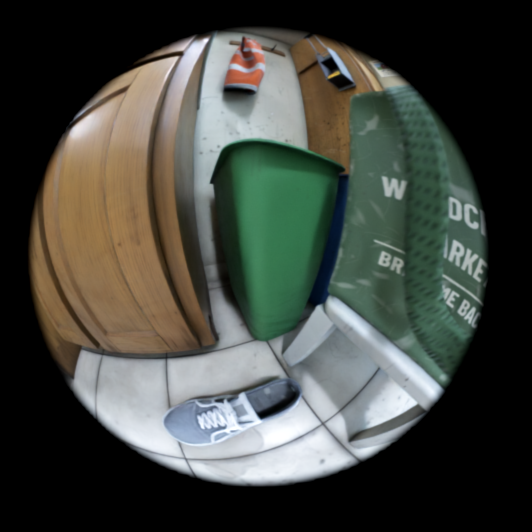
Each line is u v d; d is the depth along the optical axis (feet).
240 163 0.449
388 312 0.323
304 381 0.698
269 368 0.845
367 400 0.344
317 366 0.804
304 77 0.793
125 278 0.348
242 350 1.013
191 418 0.292
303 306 1.039
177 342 0.549
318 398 0.531
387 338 0.288
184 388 0.587
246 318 1.183
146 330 0.472
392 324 0.288
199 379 0.699
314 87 0.858
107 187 0.205
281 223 0.598
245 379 0.751
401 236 0.281
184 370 0.744
